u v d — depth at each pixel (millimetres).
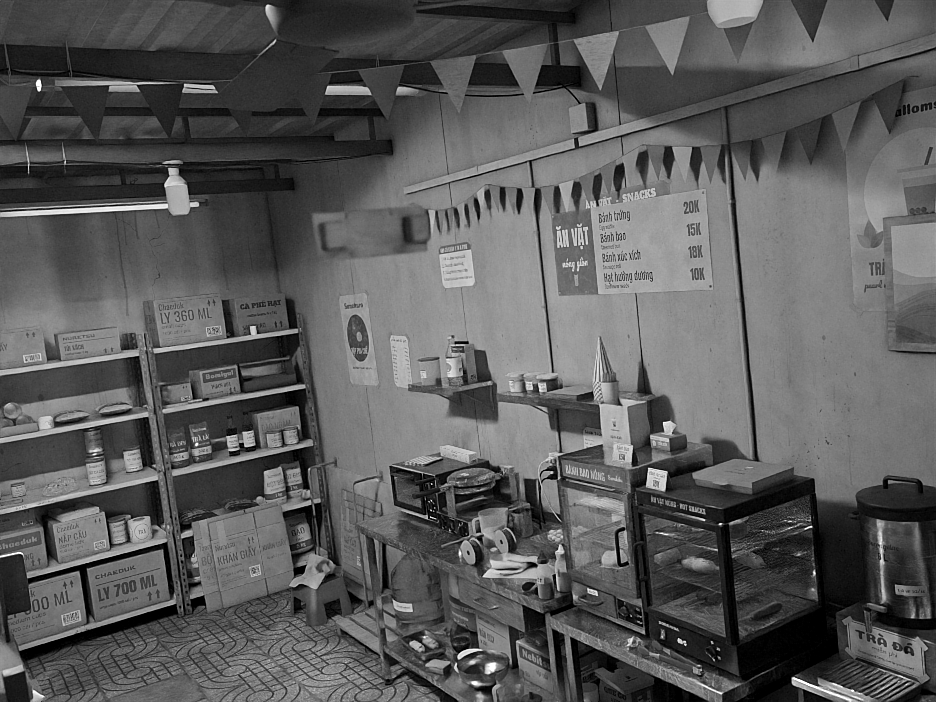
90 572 5368
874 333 2549
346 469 5876
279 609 5562
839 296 2624
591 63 2101
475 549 3477
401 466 4304
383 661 4351
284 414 6116
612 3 3217
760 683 2473
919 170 2372
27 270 5520
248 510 5853
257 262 6302
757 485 2499
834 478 2733
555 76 3345
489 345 4220
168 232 5968
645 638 2773
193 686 4617
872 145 2470
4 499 5351
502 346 4130
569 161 3539
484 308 4209
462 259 4303
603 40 2094
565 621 2967
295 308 6203
